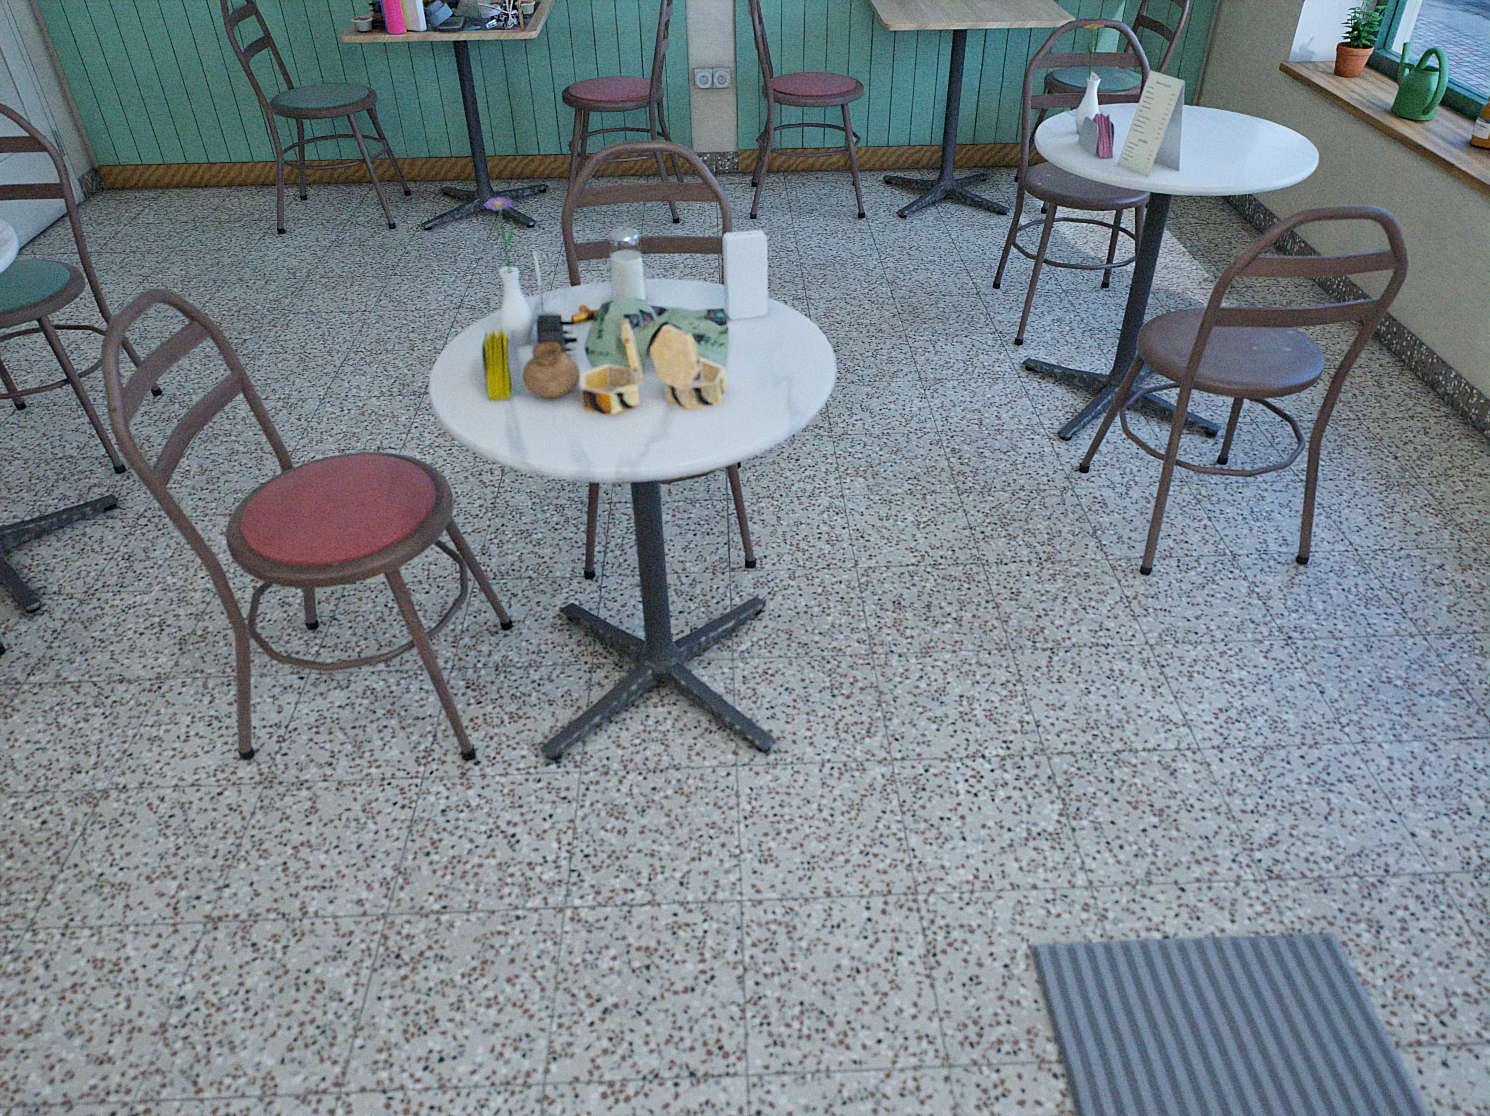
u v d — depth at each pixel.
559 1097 1.580
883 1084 1.589
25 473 2.927
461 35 3.757
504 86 4.537
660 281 2.072
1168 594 2.465
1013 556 2.583
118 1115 1.568
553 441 1.616
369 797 2.027
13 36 4.183
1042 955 1.744
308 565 1.842
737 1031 1.656
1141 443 2.497
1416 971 1.721
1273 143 2.687
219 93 4.512
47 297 2.729
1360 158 3.518
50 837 1.963
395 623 2.419
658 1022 1.669
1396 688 2.219
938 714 2.177
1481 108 3.323
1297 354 2.404
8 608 2.477
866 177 4.727
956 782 2.038
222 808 2.011
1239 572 2.524
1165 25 4.111
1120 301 3.697
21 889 1.875
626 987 1.716
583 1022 1.671
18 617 2.451
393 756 2.107
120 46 4.389
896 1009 1.681
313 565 1.843
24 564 2.607
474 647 2.353
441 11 3.772
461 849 1.931
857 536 2.654
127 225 4.381
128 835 1.964
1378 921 1.793
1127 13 4.454
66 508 2.792
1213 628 2.371
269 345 3.514
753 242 1.859
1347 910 1.810
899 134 4.718
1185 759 2.075
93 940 1.795
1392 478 2.828
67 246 4.210
